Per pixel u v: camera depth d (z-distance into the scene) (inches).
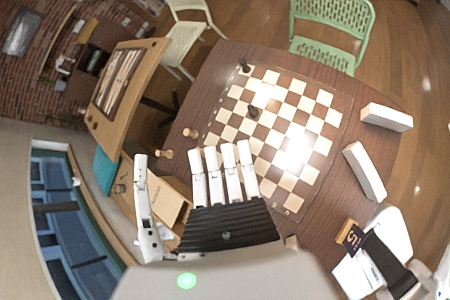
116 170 45.44
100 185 44.86
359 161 9.90
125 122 26.62
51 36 34.35
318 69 14.09
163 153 19.47
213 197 6.62
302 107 14.27
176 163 20.53
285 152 14.70
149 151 63.63
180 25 40.72
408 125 7.39
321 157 13.18
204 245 3.80
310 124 13.85
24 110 38.31
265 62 16.73
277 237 3.59
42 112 46.18
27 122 42.18
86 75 56.75
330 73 13.49
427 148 19.62
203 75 20.11
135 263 29.03
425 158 20.04
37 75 38.43
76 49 52.34
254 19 49.21
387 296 5.76
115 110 28.03
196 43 59.45
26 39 21.15
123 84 26.84
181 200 16.41
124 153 46.01
